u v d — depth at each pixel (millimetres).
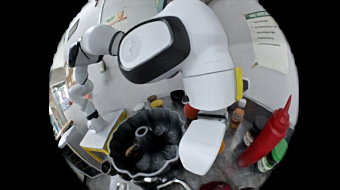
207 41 59
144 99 635
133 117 273
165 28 51
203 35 56
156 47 58
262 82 131
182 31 55
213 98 77
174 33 52
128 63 69
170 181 80
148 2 282
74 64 82
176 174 123
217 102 77
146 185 59
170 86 642
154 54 60
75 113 433
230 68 65
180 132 221
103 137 267
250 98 183
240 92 76
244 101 162
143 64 64
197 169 62
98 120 337
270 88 99
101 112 572
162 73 81
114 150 135
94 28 57
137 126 283
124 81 538
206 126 94
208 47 63
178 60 69
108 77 484
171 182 78
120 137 200
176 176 117
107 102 558
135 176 66
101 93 510
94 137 252
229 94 72
